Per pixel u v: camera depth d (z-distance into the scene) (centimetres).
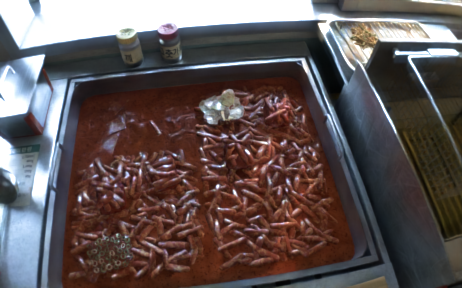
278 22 78.0
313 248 58.5
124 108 76.7
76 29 74.9
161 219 60.6
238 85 81.6
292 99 79.5
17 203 56.0
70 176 65.9
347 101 68.7
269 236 60.2
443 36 79.9
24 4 72.8
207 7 80.1
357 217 57.3
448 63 57.8
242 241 58.8
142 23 75.9
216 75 79.9
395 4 80.6
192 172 66.5
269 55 80.3
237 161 66.7
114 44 76.1
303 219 62.2
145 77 76.6
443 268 40.5
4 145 63.3
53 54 74.8
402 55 55.3
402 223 51.4
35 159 61.6
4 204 55.7
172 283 54.8
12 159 61.4
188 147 70.9
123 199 61.9
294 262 57.4
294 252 57.8
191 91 80.1
